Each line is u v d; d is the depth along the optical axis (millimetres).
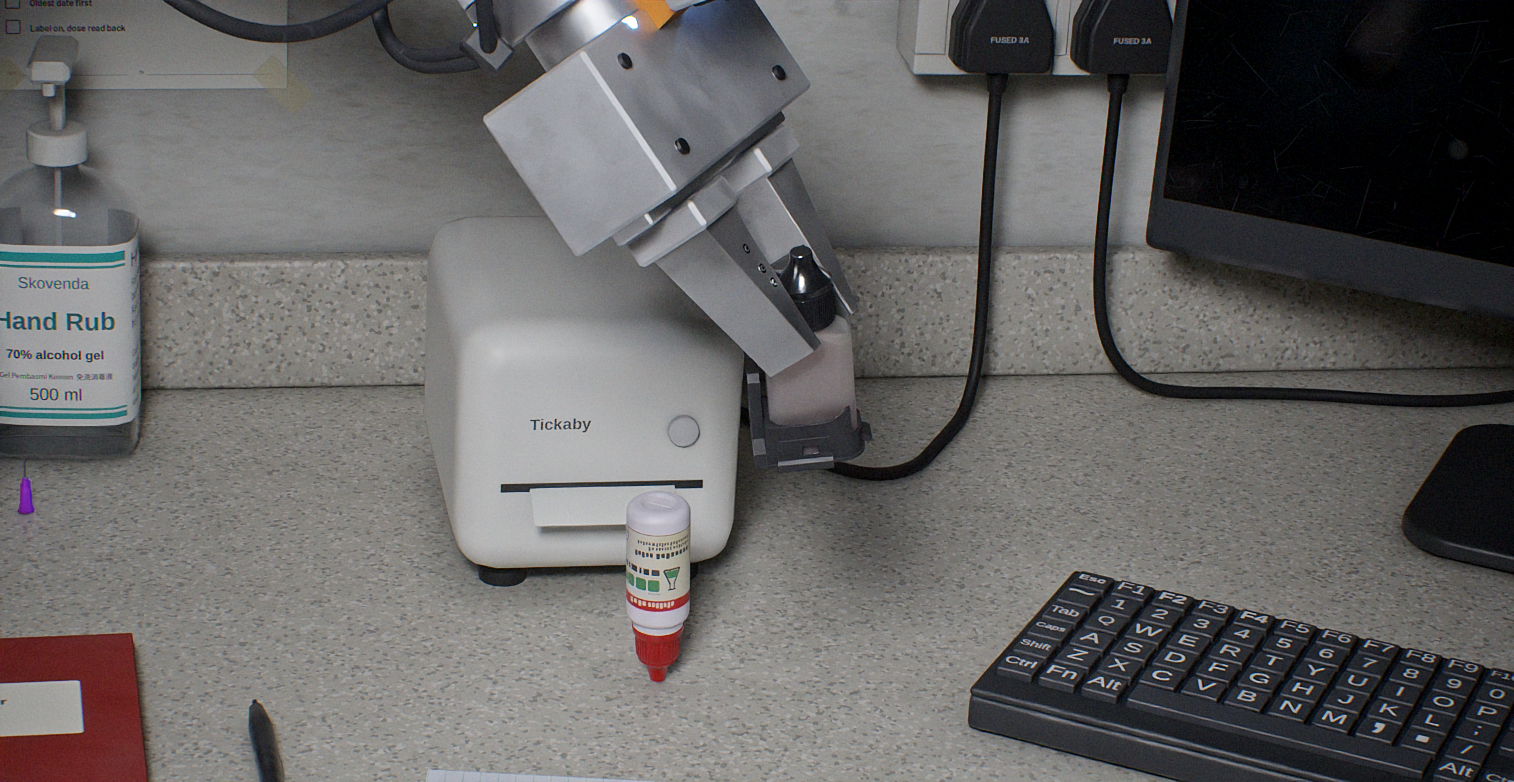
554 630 1442
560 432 1438
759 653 1433
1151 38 1634
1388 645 1418
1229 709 1353
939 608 1486
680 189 1146
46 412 1567
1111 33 1629
